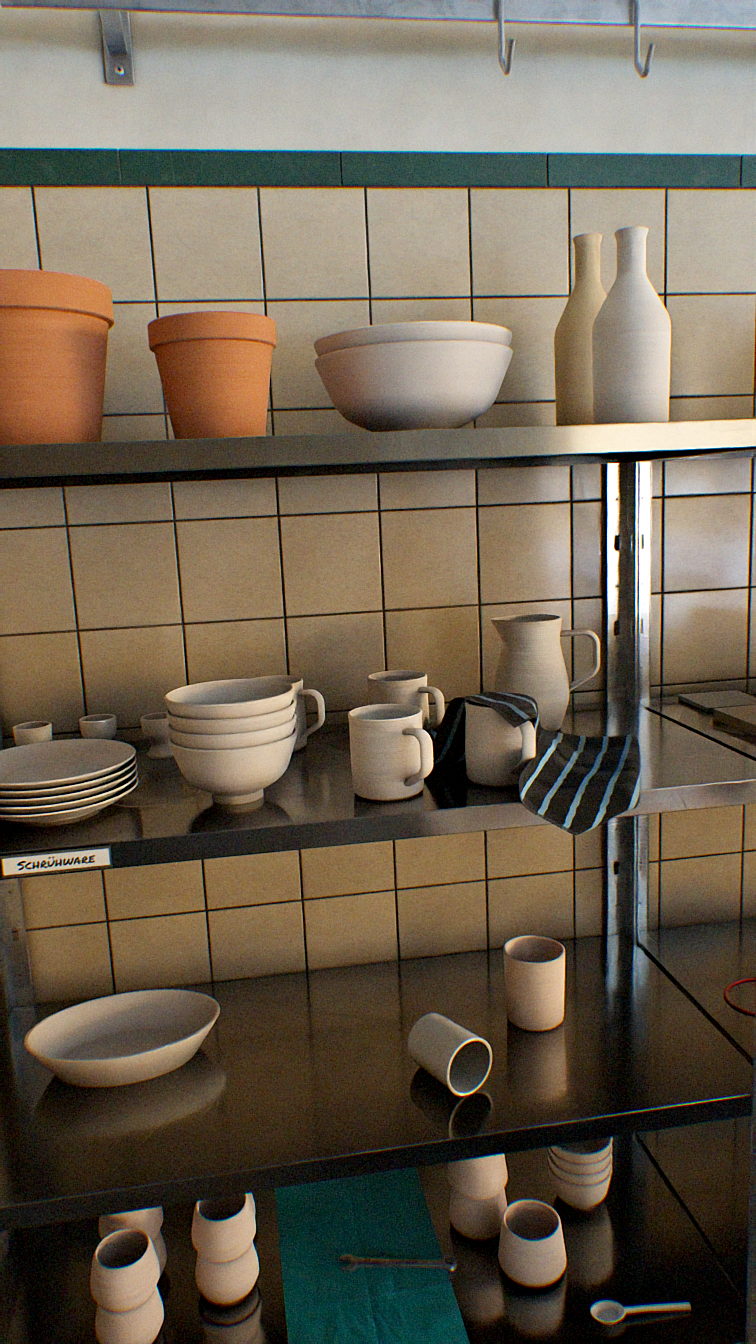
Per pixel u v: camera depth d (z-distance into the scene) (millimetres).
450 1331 1267
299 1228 1459
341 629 1449
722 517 1517
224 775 1047
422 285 1381
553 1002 1317
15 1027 1397
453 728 1166
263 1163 1085
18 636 1374
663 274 1435
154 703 1422
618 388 1075
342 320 1371
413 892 1542
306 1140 1120
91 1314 1321
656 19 1218
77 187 1287
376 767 1063
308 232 1343
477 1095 1189
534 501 1463
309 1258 1401
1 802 1018
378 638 1460
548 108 1367
